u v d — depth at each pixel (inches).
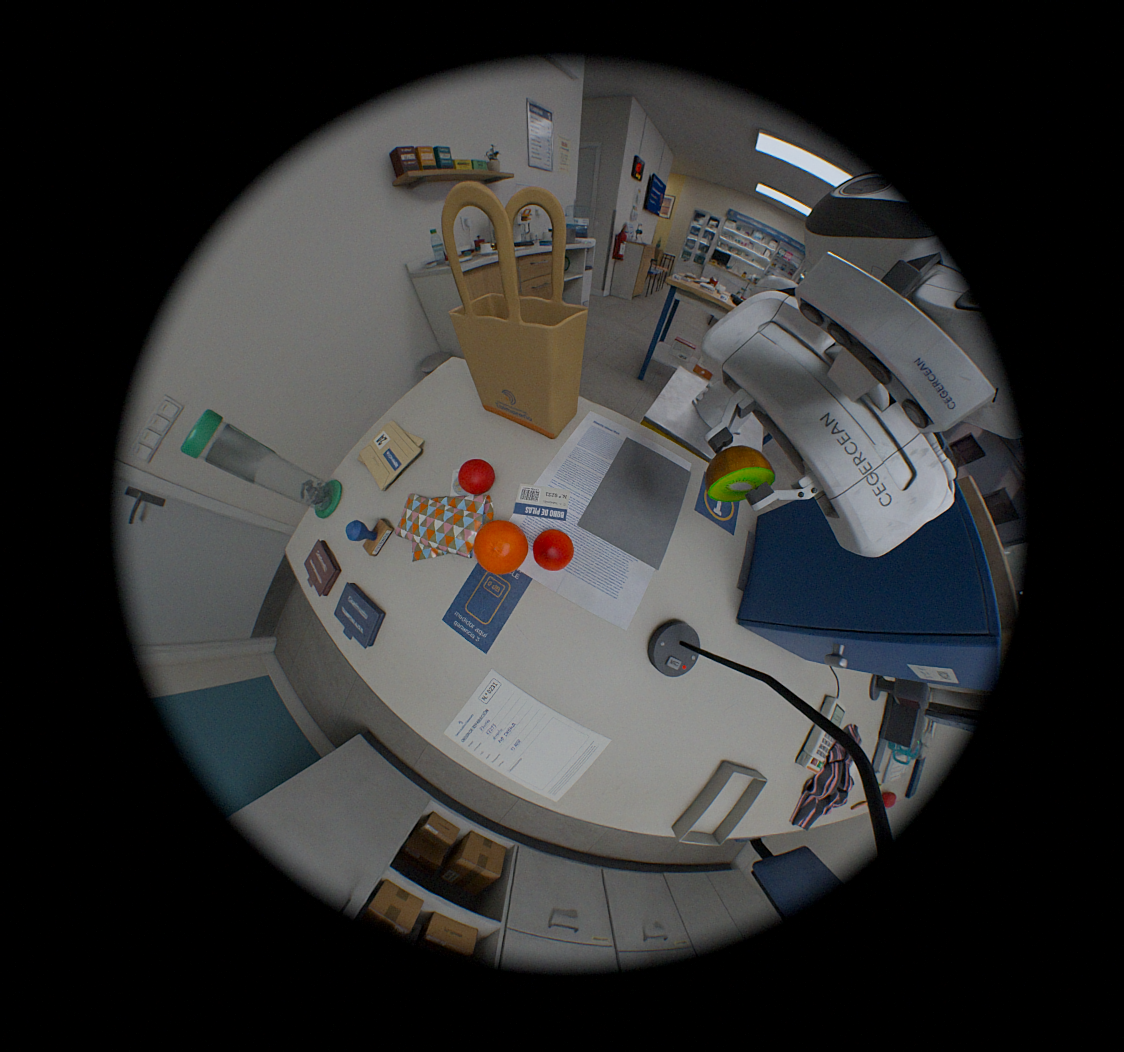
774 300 2.61
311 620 29.67
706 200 56.64
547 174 21.11
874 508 2.05
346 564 10.10
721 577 11.26
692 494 13.18
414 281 25.35
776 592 8.36
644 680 9.14
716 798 5.63
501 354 8.91
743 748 7.06
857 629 3.45
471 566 10.87
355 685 26.59
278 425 18.65
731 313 3.56
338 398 28.11
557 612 10.32
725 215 60.52
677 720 8.21
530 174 19.27
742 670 4.94
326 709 22.40
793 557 8.21
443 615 9.81
